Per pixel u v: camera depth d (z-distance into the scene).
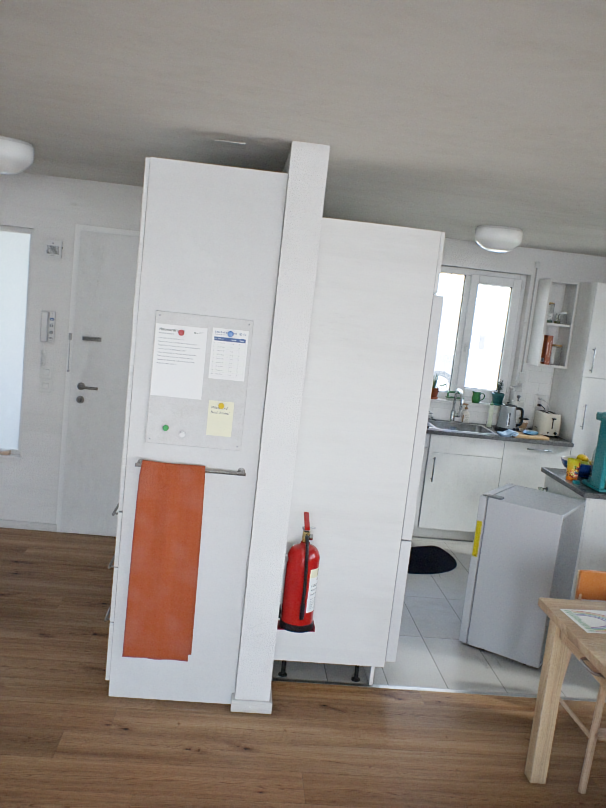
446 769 3.131
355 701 3.588
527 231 5.304
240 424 3.249
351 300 3.467
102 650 3.809
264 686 3.392
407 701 3.639
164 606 3.279
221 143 3.274
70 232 5.164
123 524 3.291
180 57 2.087
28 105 2.928
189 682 3.418
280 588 3.330
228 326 3.185
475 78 1.987
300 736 3.254
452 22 1.618
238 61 2.066
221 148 3.402
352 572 3.658
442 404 6.636
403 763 3.141
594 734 3.049
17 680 3.447
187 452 3.264
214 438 3.250
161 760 2.987
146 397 3.217
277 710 3.437
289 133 2.925
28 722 3.139
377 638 3.717
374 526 3.632
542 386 6.674
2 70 2.435
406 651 4.167
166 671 3.403
